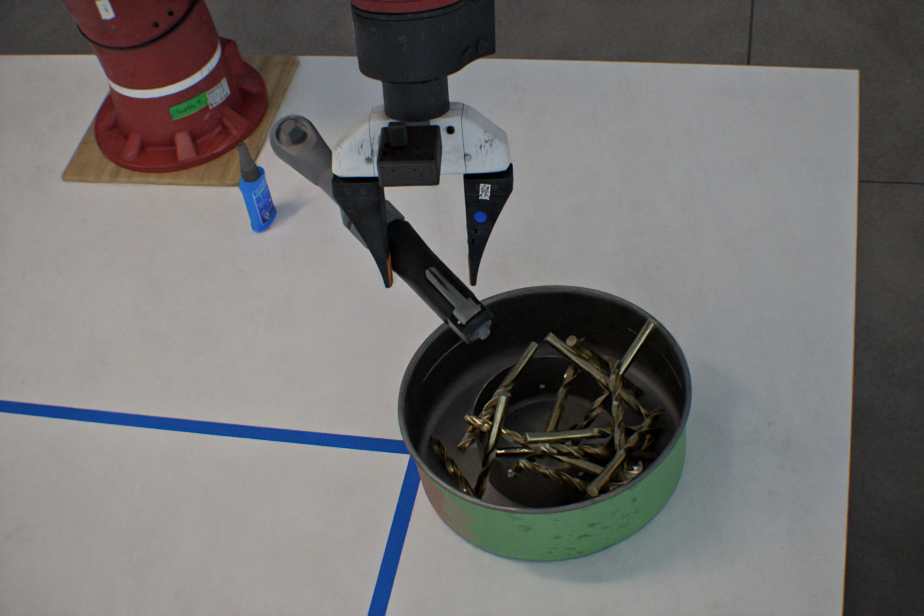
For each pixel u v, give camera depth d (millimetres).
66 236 1621
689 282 1456
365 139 1083
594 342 1392
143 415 1425
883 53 2785
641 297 1450
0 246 1625
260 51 3034
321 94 1736
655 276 1467
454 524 1270
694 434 1328
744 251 1476
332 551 1290
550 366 1345
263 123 1698
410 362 1312
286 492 1340
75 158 1700
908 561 2022
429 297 1142
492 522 1222
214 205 1624
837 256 1455
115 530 1333
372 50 1035
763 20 2898
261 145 1681
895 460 2142
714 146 1588
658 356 1333
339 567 1277
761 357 1379
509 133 1644
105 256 1590
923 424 2179
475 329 1127
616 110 1649
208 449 1386
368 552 1284
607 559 1249
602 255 1497
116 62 1593
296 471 1356
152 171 1659
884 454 2152
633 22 2943
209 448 1387
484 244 1127
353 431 1380
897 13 2866
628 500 1215
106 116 1731
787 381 1356
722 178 1552
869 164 2578
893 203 2505
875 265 2412
